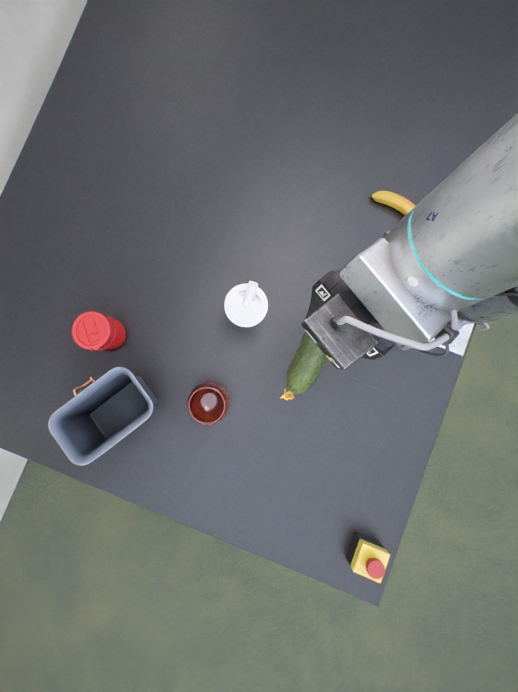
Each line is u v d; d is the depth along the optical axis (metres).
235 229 0.879
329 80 0.911
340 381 0.850
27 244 0.875
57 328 0.859
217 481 0.831
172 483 0.830
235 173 0.891
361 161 0.894
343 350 0.339
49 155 0.893
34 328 0.858
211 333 0.858
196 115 0.903
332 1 0.928
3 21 0.823
